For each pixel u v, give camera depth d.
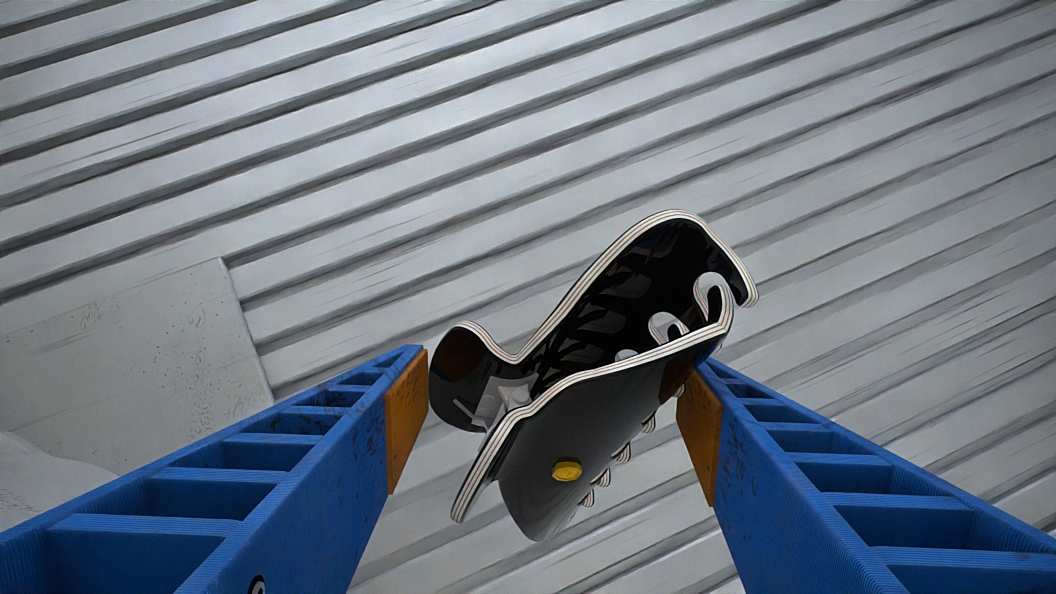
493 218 0.447
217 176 0.449
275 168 0.443
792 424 0.101
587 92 0.488
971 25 0.523
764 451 0.090
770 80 0.488
